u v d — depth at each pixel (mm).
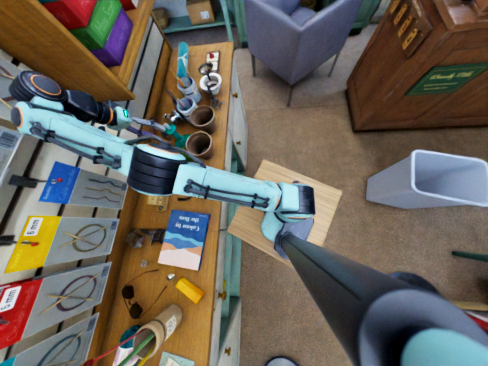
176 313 512
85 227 427
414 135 1476
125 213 629
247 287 1287
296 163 1541
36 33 306
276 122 1702
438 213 1271
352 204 1370
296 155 1564
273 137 1654
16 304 305
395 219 1296
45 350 344
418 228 1258
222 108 770
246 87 1893
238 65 2014
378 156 1461
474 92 1029
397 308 63
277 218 452
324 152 1537
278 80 1864
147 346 441
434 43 771
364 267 98
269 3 1286
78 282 405
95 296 445
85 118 296
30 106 218
